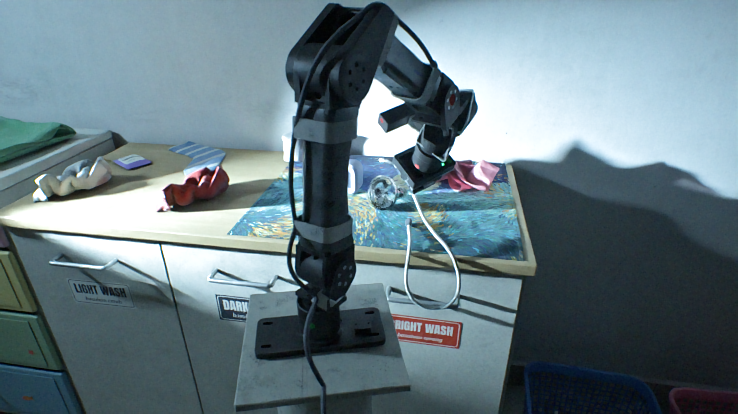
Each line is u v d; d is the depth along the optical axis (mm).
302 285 604
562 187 1317
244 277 1015
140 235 990
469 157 1325
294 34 1253
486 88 1229
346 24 500
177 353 1172
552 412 1535
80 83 1438
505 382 1045
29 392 1441
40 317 1286
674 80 1142
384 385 601
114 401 1315
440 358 1023
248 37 1279
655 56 1125
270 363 636
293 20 1236
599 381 1605
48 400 1443
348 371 623
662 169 1245
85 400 1338
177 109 1420
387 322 709
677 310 1434
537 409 1542
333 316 646
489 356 995
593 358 1575
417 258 892
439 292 940
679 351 1501
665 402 1595
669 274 1383
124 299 1114
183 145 1441
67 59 1408
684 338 1476
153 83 1394
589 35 1129
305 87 516
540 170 1306
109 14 1320
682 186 1257
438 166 841
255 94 1352
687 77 1134
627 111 1194
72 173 1163
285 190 1151
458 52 1200
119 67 1390
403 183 1184
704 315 1425
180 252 1014
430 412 1107
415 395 1090
